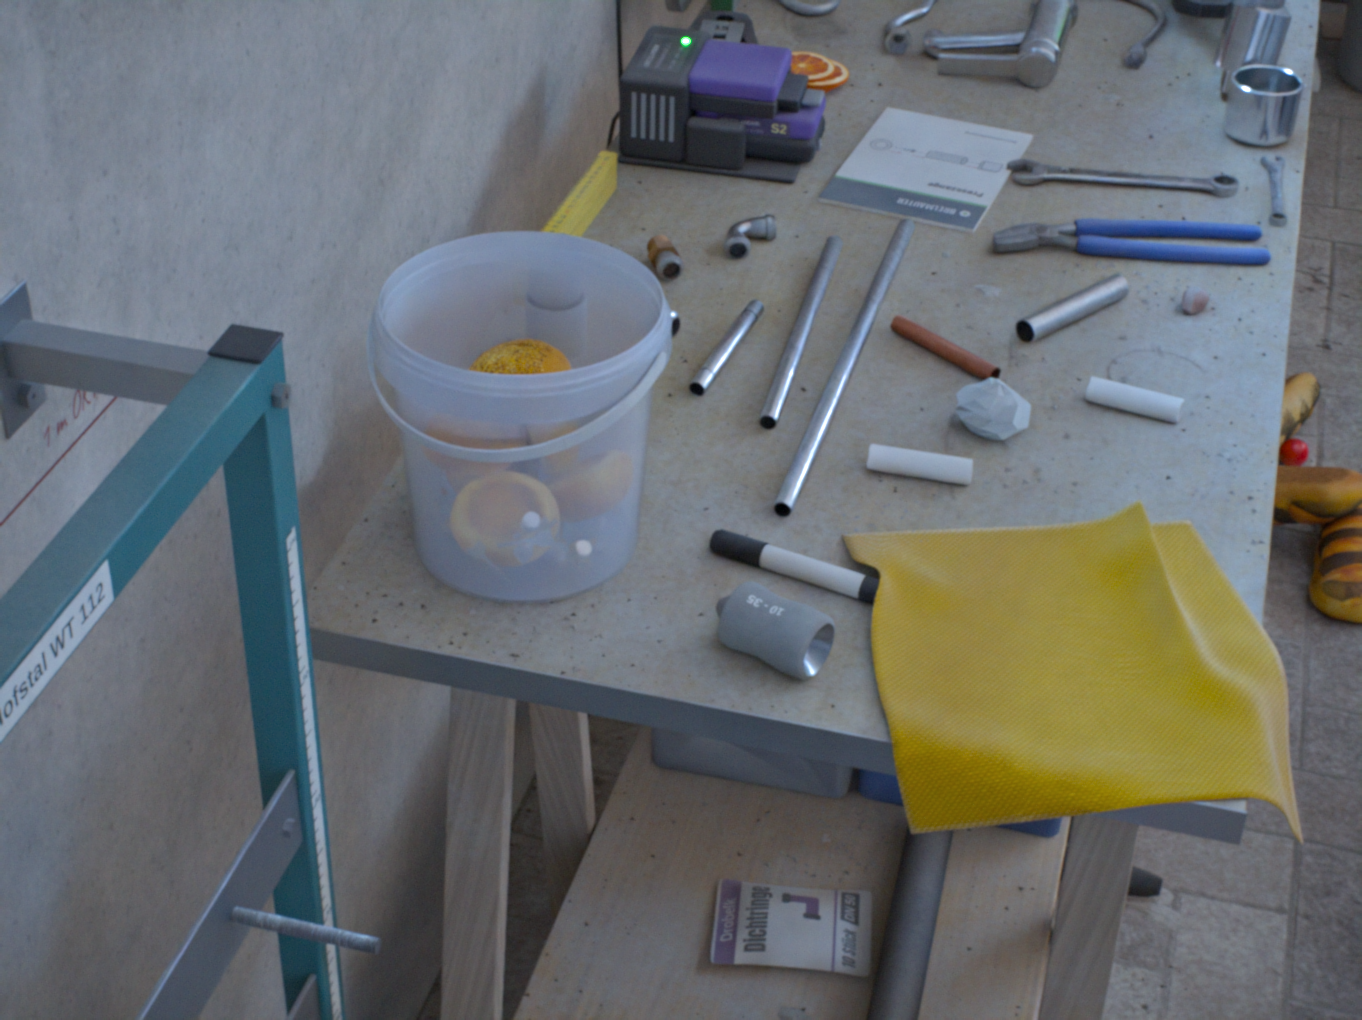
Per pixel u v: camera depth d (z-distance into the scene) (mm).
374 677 1928
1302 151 2122
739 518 1609
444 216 1896
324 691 1810
